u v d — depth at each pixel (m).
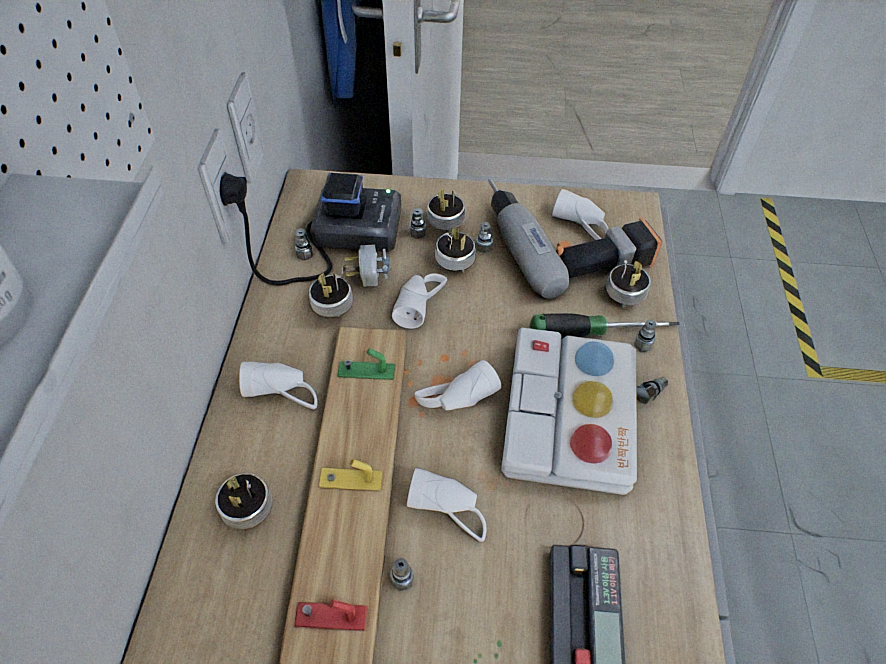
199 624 0.733
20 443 0.333
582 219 1.073
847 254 2.254
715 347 2.024
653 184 2.447
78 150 0.534
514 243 1.015
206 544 0.784
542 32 3.034
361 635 0.709
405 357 0.941
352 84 1.364
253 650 0.718
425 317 0.982
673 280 1.064
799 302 2.128
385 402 0.874
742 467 1.796
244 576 0.763
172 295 0.774
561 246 1.015
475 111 2.689
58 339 0.379
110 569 0.682
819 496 1.750
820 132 2.217
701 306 2.116
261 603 0.746
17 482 0.332
